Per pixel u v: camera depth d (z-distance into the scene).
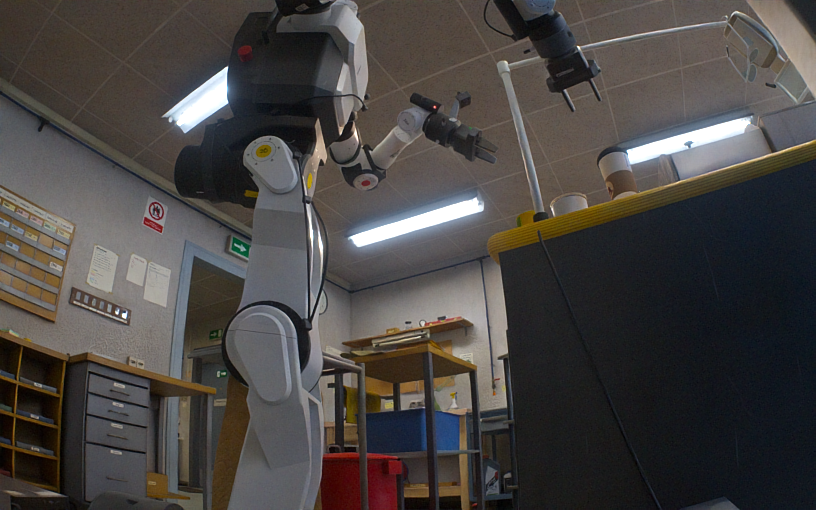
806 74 0.130
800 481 0.449
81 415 1.855
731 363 0.621
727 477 0.546
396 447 1.714
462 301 4.652
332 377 4.726
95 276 2.710
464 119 3.008
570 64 0.843
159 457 2.682
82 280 2.611
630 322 0.757
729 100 2.623
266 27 0.928
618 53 2.399
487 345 4.339
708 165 0.963
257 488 0.610
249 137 0.965
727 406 0.598
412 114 1.288
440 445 1.796
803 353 0.537
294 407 0.631
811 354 0.525
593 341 0.784
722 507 0.441
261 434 0.625
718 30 2.076
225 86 2.550
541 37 0.812
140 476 1.998
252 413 0.626
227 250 3.880
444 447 1.826
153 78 2.476
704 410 0.621
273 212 0.786
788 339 0.565
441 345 4.567
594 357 0.772
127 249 3.008
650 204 0.805
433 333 4.683
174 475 2.776
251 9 2.131
